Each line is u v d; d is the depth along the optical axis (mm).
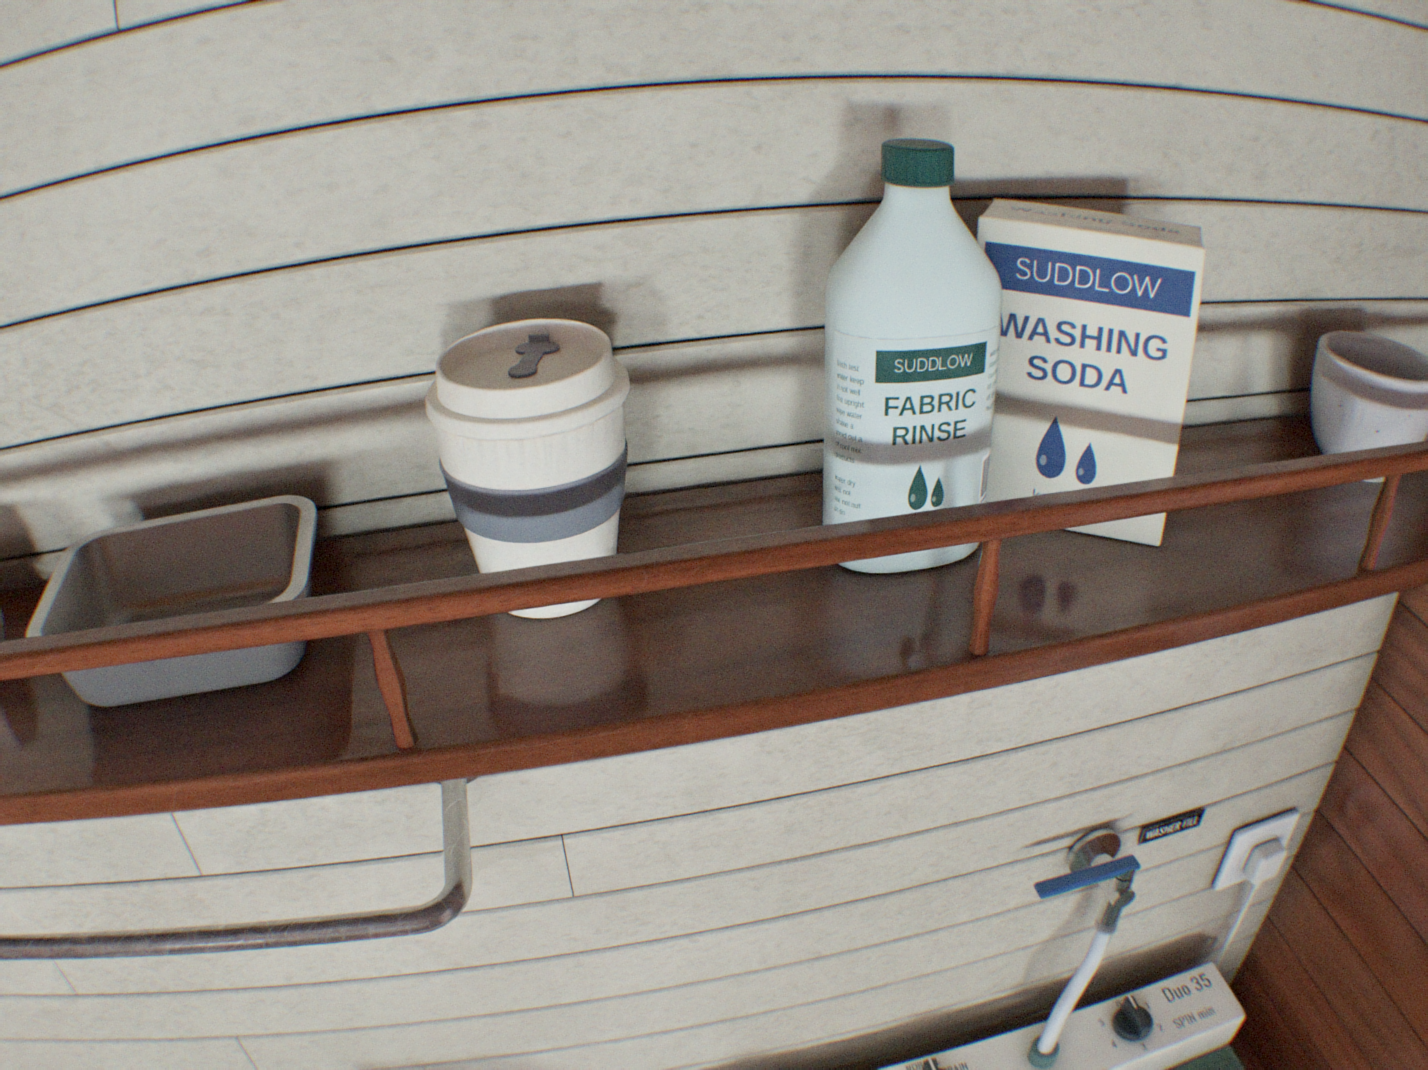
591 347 480
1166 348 473
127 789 391
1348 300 640
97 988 717
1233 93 554
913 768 760
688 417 580
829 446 497
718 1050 906
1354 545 519
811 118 509
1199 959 1048
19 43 392
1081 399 504
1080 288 477
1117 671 760
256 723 428
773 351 571
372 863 700
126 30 416
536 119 481
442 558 543
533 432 427
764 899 801
